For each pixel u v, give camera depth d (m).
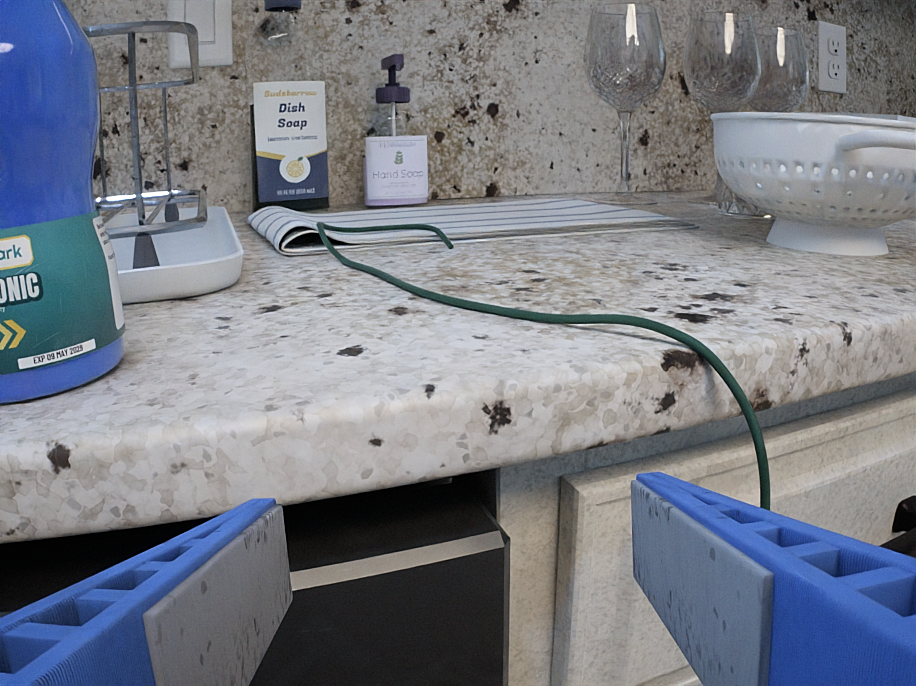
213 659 0.066
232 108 0.719
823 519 0.311
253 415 0.186
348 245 0.455
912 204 0.390
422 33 0.771
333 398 0.196
